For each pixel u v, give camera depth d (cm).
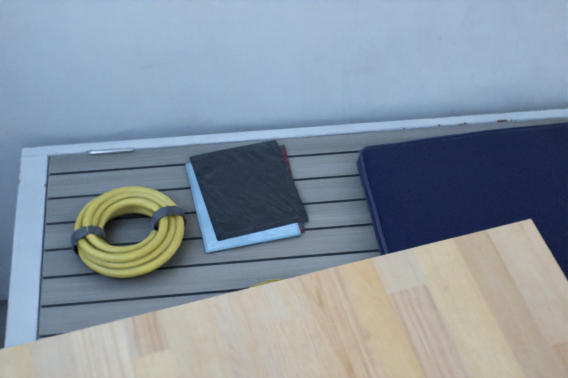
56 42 170.0
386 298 100.8
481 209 166.0
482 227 163.7
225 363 95.9
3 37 168.1
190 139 181.6
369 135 182.6
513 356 96.7
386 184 169.2
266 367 95.7
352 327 98.6
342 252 165.9
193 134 187.8
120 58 173.8
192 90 180.4
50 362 95.8
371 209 168.0
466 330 98.5
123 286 161.3
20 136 183.6
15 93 176.6
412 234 162.4
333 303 100.3
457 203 166.7
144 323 98.6
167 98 181.1
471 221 164.3
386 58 180.1
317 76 181.3
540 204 166.7
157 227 167.8
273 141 181.1
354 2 170.8
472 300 100.7
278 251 165.9
